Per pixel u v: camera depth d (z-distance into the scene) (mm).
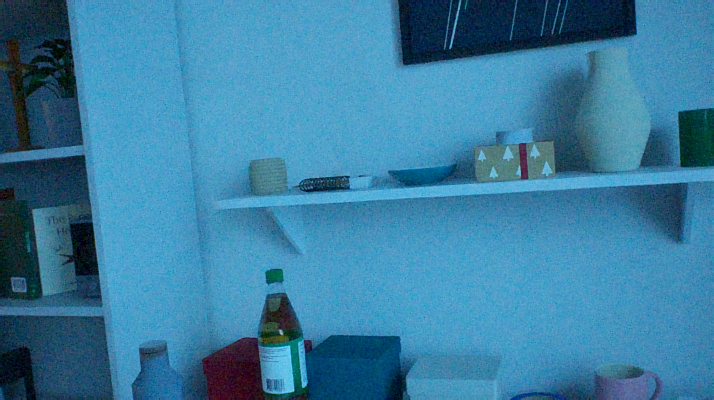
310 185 1247
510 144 1099
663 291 1178
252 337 1484
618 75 1061
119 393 1226
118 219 1246
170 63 1424
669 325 1181
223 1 1424
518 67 1226
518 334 1276
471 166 1275
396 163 1326
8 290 1397
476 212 1280
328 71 1357
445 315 1323
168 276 1377
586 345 1234
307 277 1421
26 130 1451
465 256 1297
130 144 1290
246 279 1474
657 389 1124
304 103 1382
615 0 1144
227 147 1457
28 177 1620
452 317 1318
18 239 1355
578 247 1221
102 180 1212
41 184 1608
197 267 1475
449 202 1297
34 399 1551
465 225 1290
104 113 1227
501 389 1219
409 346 1356
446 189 1112
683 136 1047
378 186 1256
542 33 1191
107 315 1218
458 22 1240
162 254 1362
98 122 1211
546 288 1249
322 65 1360
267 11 1391
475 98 1259
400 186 1199
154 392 958
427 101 1292
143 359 974
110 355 1225
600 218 1203
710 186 1136
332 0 1338
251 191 1447
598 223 1205
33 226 1380
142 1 1348
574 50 1189
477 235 1284
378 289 1367
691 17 1120
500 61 1236
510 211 1258
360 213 1364
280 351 1134
